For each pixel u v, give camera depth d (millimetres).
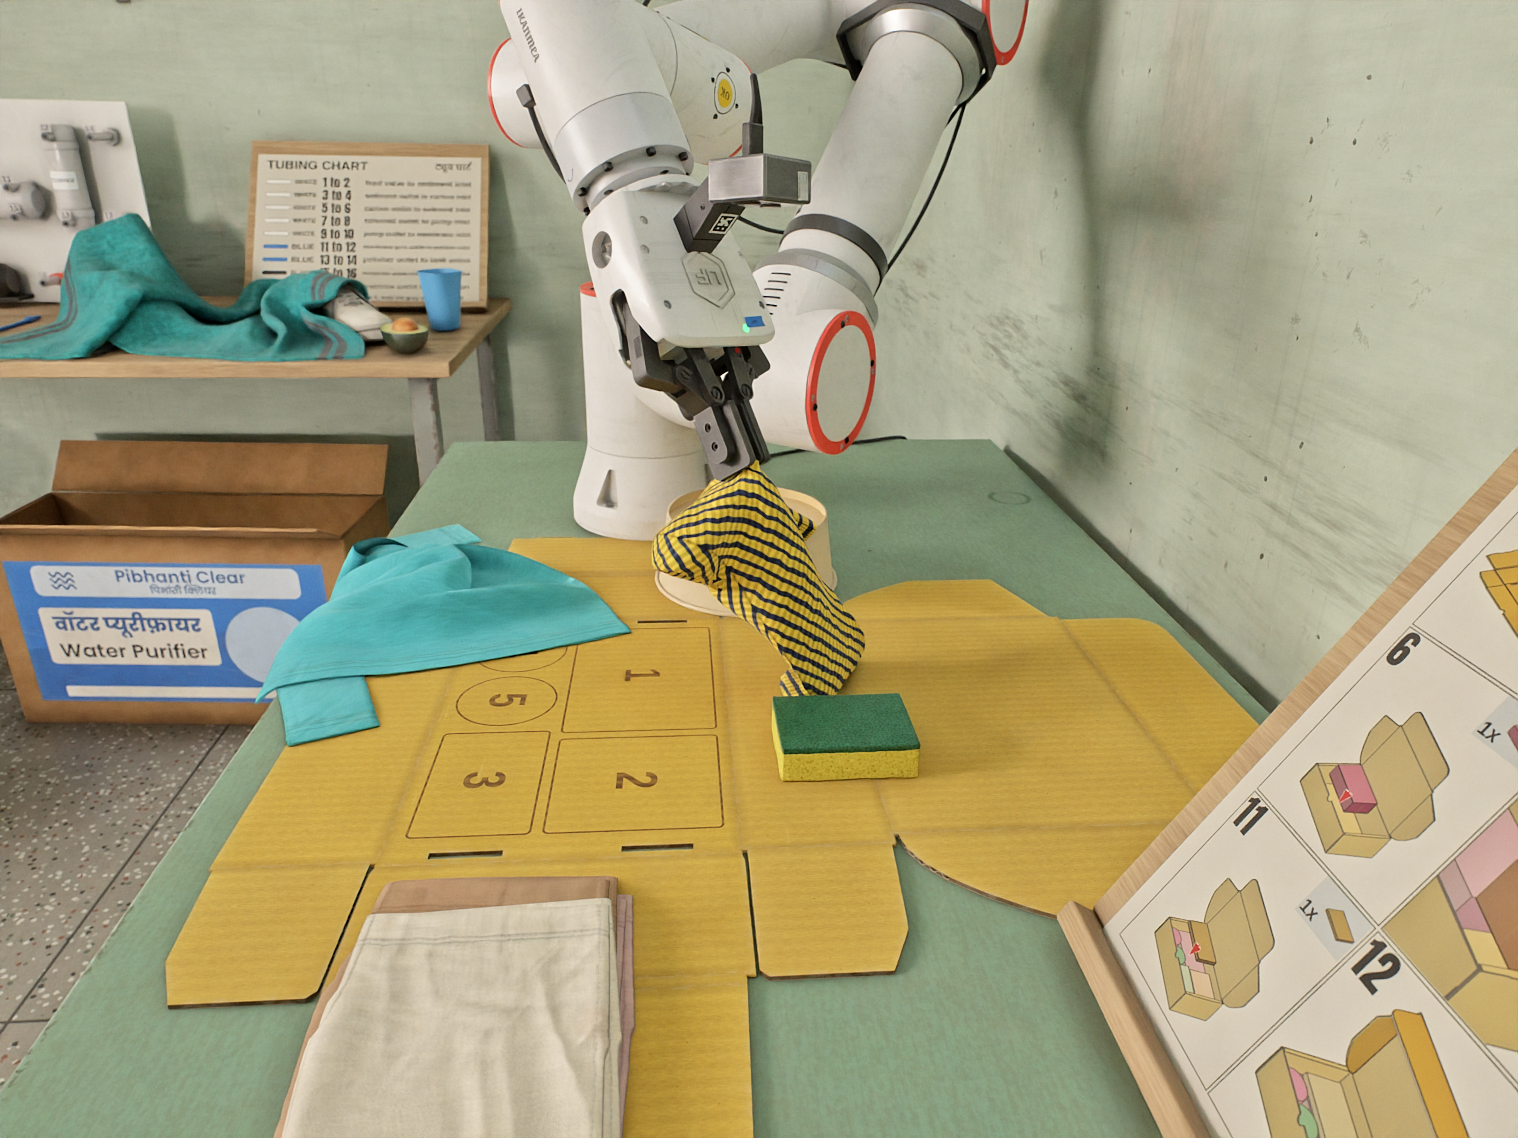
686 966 454
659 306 573
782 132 2085
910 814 557
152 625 1940
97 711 2013
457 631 736
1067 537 953
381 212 1969
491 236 2118
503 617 755
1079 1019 434
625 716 645
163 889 497
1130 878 458
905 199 885
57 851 1670
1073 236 1044
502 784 576
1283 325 685
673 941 467
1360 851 368
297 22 1940
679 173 623
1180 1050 392
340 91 1991
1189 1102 375
